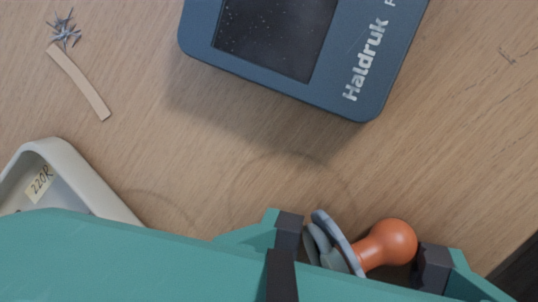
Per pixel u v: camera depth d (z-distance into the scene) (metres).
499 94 0.143
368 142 0.158
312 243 0.169
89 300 0.087
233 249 0.113
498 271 0.900
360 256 0.148
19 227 0.107
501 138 0.145
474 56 0.142
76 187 0.180
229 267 0.104
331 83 0.136
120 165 0.193
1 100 0.205
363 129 0.158
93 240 0.107
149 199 0.192
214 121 0.175
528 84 0.139
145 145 0.187
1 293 0.084
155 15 0.172
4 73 0.201
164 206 0.191
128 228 0.115
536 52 0.137
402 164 0.157
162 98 0.180
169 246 0.109
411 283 0.154
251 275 0.102
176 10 0.169
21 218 0.111
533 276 0.881
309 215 0.172
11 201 0.210
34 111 0.201
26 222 0.110
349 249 0.132
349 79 0.134
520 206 0.148
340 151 0.162
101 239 0.108
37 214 0.114
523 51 0.138
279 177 0.172
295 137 0.166
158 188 0.190
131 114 0.186
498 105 0.143
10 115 0.205
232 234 0.134
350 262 0.131
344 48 0.132
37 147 0.181
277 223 0.148
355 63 0.132
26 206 0.210
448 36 0.143
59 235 0.107
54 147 0.186
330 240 0.158
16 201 0.210
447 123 0.149
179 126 0.180
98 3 0.179
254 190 0.176
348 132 0.160
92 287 0.090
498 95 0.143
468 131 0.148
